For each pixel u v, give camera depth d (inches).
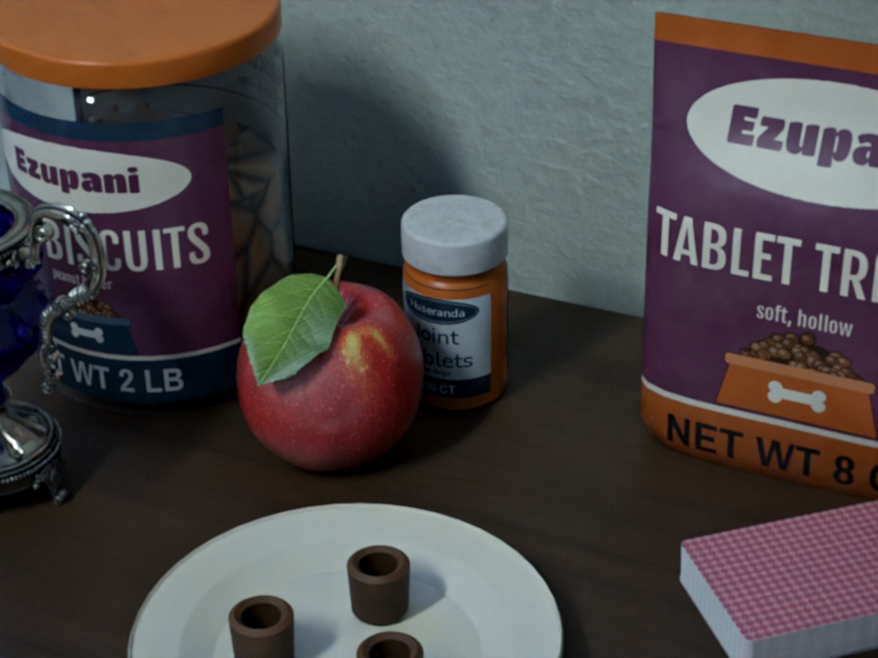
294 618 29.65
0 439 32.03
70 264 33.43
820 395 31.39
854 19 33.57
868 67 29.61
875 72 29.59
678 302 31.74
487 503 32.35
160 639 28.81
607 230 37.69
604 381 35.44
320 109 39.13
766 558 29.83
